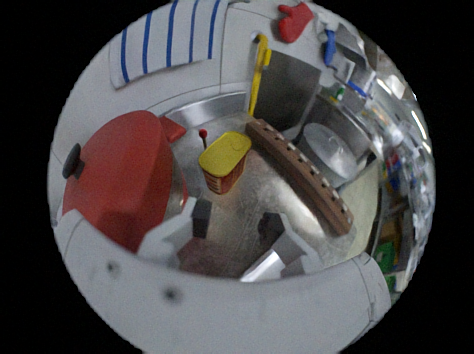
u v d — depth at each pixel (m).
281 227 0.066
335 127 0.684
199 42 0.115
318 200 0.244
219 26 0.088
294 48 0.253
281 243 0.065
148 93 0.187
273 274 0.179
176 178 0.137
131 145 0.075
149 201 0.078
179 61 0.132
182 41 0.091
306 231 0.227
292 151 0.283
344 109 0.722
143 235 0.071
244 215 0.232
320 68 0.417
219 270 0.178
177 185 0.138
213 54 0.159
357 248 0.914
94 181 0.051
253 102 0.399
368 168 0.559
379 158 0.437
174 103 0.267
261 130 0.307
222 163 0.185
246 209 0.238
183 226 0.050
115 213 0.052
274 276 0.178
